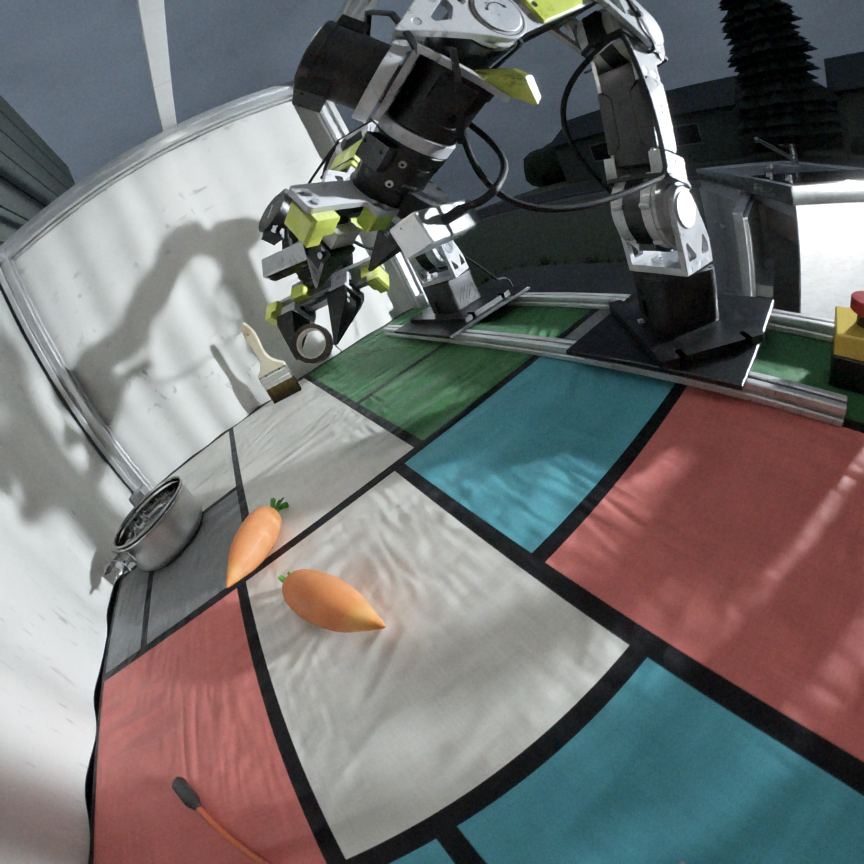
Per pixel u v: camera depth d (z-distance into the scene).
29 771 0.105
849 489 0.127
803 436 0.179
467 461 0.356
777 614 0.116
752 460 0.197
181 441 0.784
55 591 0.298
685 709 0.111
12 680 0.151
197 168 0.624
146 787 0.148
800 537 0.135
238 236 0.729
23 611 0.225
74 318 0.571
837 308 0.179
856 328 0.152
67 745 0.160
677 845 0.059
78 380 0.607
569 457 0.299
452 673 0.190
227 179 0.668
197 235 0.673
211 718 0.205
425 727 0.165
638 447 0.269
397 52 0.141
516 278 4.038
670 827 0.067
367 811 0.126
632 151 0.242
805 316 0.239
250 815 0.130
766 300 0.286
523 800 0.110
